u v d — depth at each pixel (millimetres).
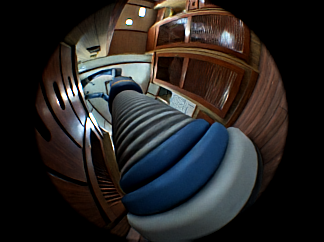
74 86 222
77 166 116
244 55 177
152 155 128
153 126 201
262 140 66
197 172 77
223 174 58
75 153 142
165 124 200
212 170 75
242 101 351
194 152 103
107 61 889
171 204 55
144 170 114
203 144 109
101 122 1280
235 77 328
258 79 150
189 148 132
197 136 148
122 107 331
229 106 465
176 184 73
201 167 81
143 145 176
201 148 104
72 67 160
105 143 636
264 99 94
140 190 84
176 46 657
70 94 183
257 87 170
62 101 119
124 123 242
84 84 475
